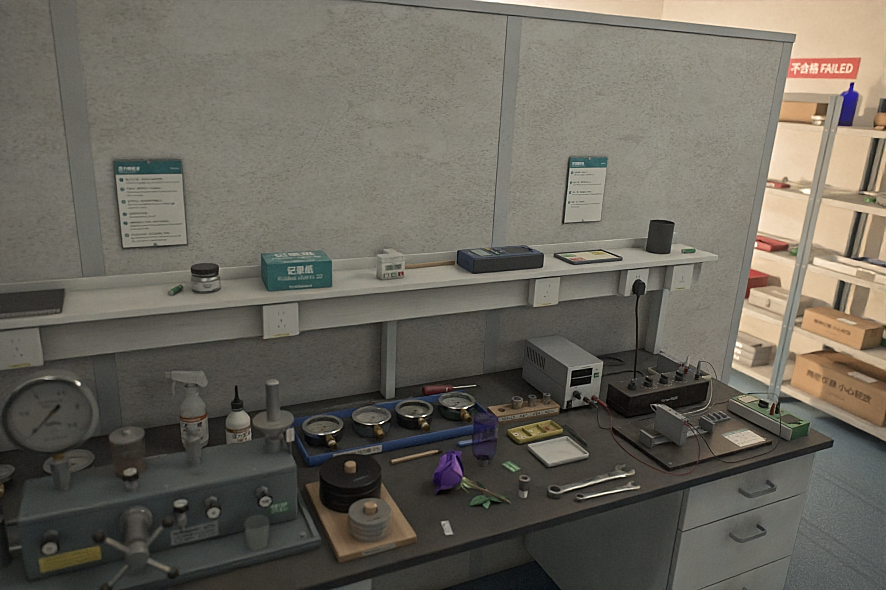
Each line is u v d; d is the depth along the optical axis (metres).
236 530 1.390
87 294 1.562
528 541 2.537
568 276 2.033
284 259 1.668
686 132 2.329
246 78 1.669
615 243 2.246
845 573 2.642
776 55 2.404
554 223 2.201
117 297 1.551
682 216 2.436
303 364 1.962
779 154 4.409
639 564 1.965
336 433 1.740
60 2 1.460
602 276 2.091
